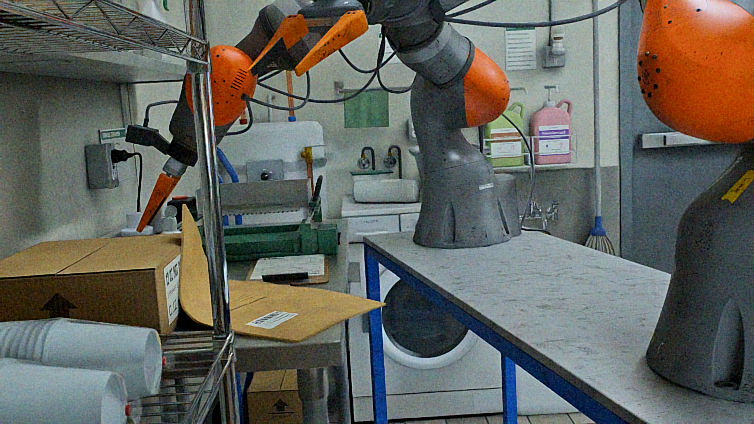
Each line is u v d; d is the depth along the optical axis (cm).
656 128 345.4
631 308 117.5
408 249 174.5
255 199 217.0
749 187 84.0
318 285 142.2
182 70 180.3
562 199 339.1
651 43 84.4
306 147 285.5
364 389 286.4
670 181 349.2
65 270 110.4
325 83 328.4
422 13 106.2
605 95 333.1
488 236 173.3
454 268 152.2
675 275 90.1
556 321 112.9
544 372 99.6
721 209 84.4
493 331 115.6
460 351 280.5
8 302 107.9
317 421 112.7
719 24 79.3
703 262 85.0
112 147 176.5
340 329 113.5
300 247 175.7
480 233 172.7
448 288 136.2
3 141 133.3
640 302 120.6
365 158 333.2
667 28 82.8
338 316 118.9
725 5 80.7
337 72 327.8
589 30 328.8
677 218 351.9
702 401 81.6
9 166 135.0
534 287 133.6
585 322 111.6
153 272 108.4
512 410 211.3
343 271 153.0
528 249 166.9
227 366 93.1
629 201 339.2
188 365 107.7
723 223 83.3
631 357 96.0
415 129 179.7
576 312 117.0
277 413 243.2
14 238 135.2
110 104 192.5
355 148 332.9
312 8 92.9
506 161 322.5
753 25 78.1
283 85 327.9
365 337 283.5
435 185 176.0
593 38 322.4
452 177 173.5
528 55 329.1
